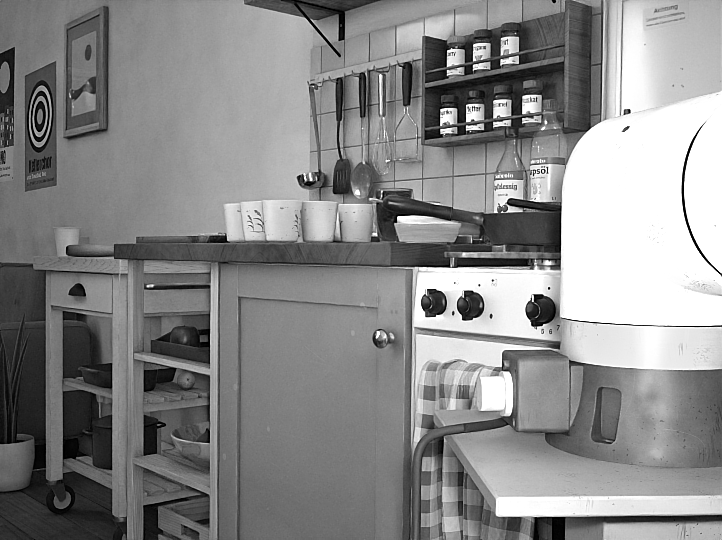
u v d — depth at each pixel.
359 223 1.904
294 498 1.749
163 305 2.659
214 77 3.088
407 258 1.489
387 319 1.527
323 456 1.678
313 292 1.686
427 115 2.180
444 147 2.226
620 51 1.814
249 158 2.923
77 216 3.988
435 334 1.519
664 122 0.574
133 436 2.265
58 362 2.967
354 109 2.502
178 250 1.999
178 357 2.160
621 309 0.613
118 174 3.667
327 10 2.516
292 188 2.741
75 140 4.002
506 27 1.998
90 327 3.887
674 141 0.548
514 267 1.631
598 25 1.887
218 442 1.953
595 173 0.624
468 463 0.616
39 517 2.955
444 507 1.311
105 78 3.735
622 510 0.520
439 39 2.202
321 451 1.682
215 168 3.085
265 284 1.808
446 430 0.665
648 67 1.768
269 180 2.836
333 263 1.576
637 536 0.620
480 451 0.638
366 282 1.569
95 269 2.617
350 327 1.615
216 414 1.951
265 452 1.825
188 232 3.229
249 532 1.872
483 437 0.687
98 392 2.771
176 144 3.294
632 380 0.610
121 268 2.497
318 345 1.688
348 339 1.620
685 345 0.601
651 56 1.763
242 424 1.890
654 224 0.562
